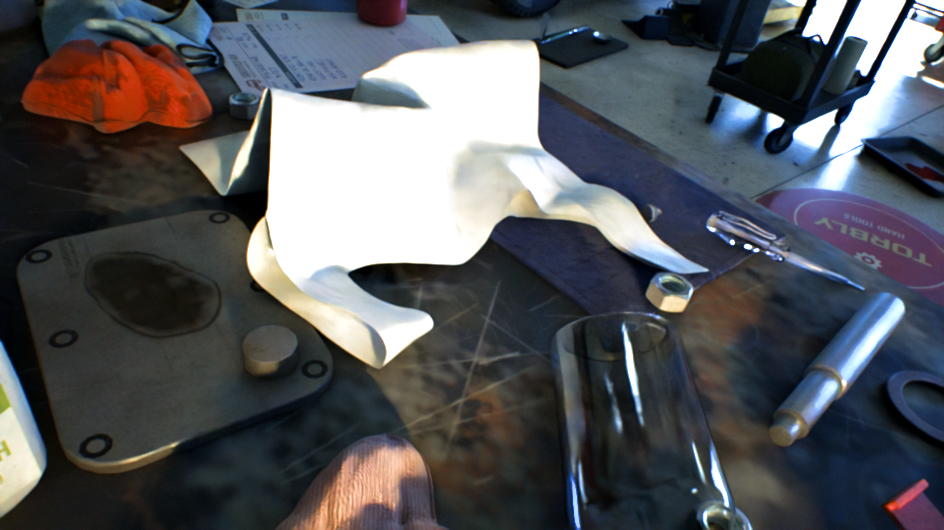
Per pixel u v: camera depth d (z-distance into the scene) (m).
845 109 3.165
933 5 5.138
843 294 0.562
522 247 0.543
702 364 0.470
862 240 0.992
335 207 0.467
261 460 0.362
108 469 0.341
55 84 0.582
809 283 0.567
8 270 0.448
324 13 0.917
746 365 0.476
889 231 1.027
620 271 0.536
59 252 0.455
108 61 0.594
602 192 0.606
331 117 0.455
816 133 3.132
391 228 0.481
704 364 0.471
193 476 0.349
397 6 0.887
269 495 0.347
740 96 2.871
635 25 3.924
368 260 0.487
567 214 0.576
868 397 0.468
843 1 5.331
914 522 0.354
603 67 3.423
